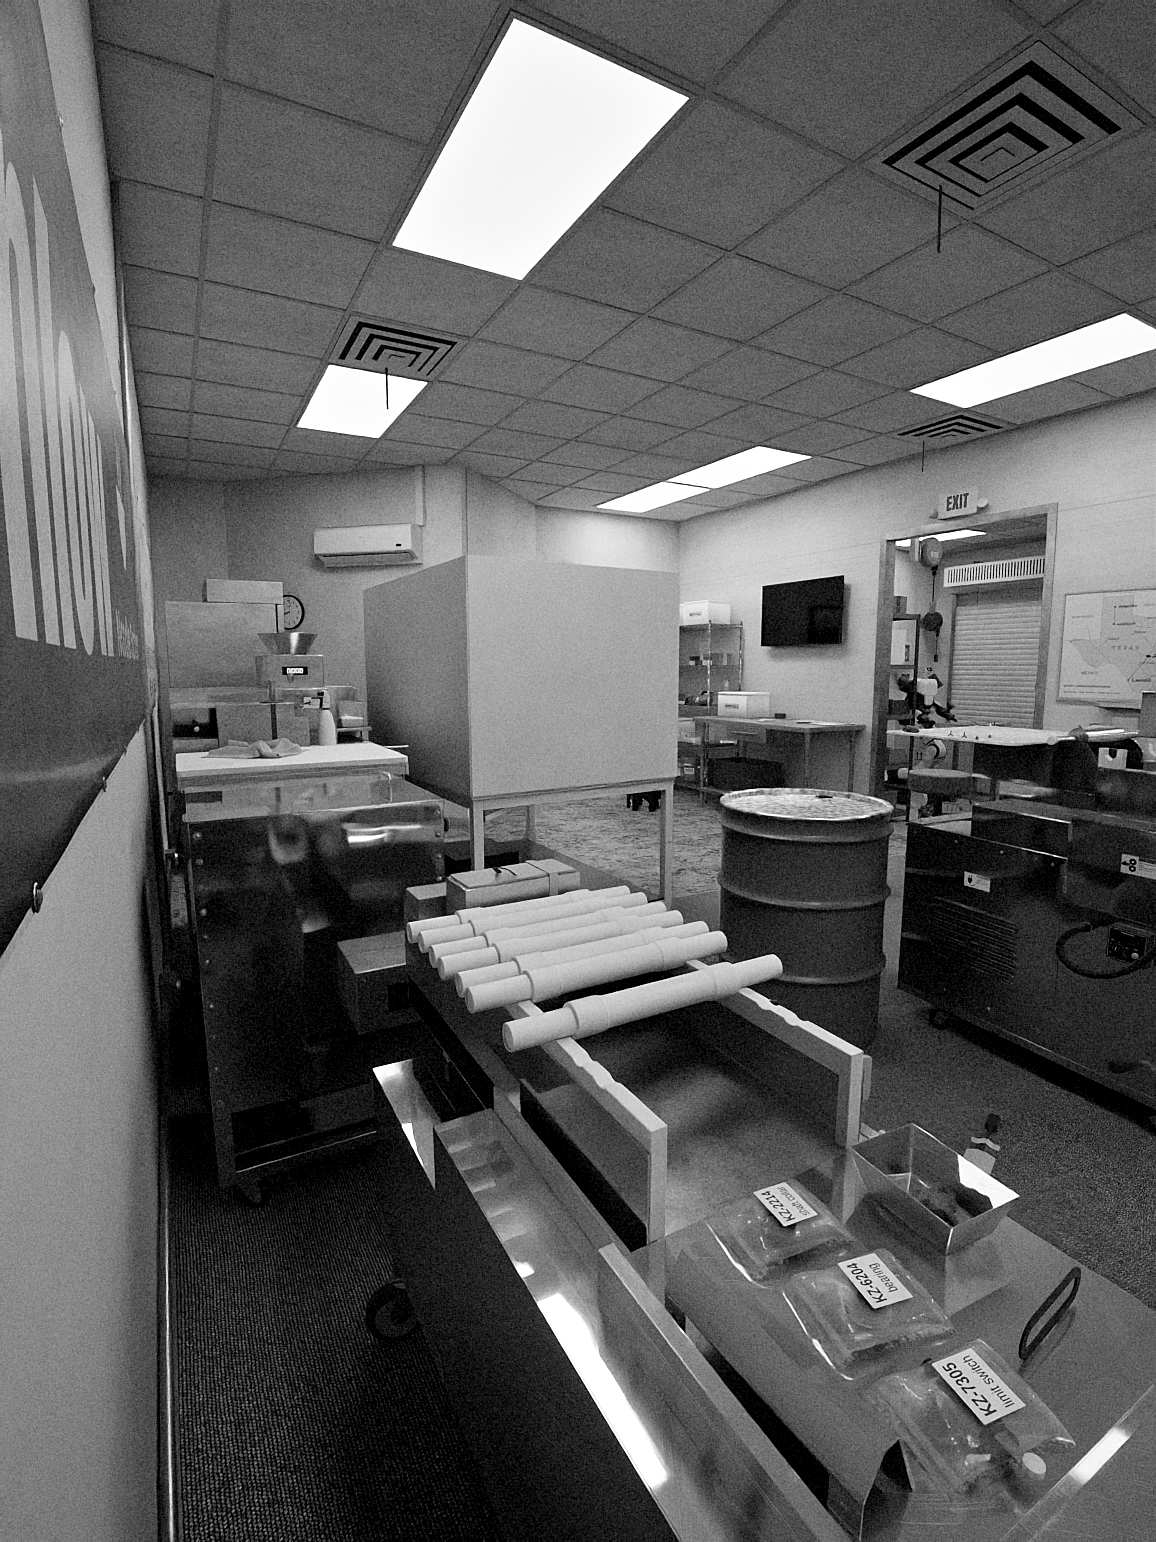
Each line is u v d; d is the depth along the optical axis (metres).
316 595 6.267
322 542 5.964
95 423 1.274
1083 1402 0.609
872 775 6.132
